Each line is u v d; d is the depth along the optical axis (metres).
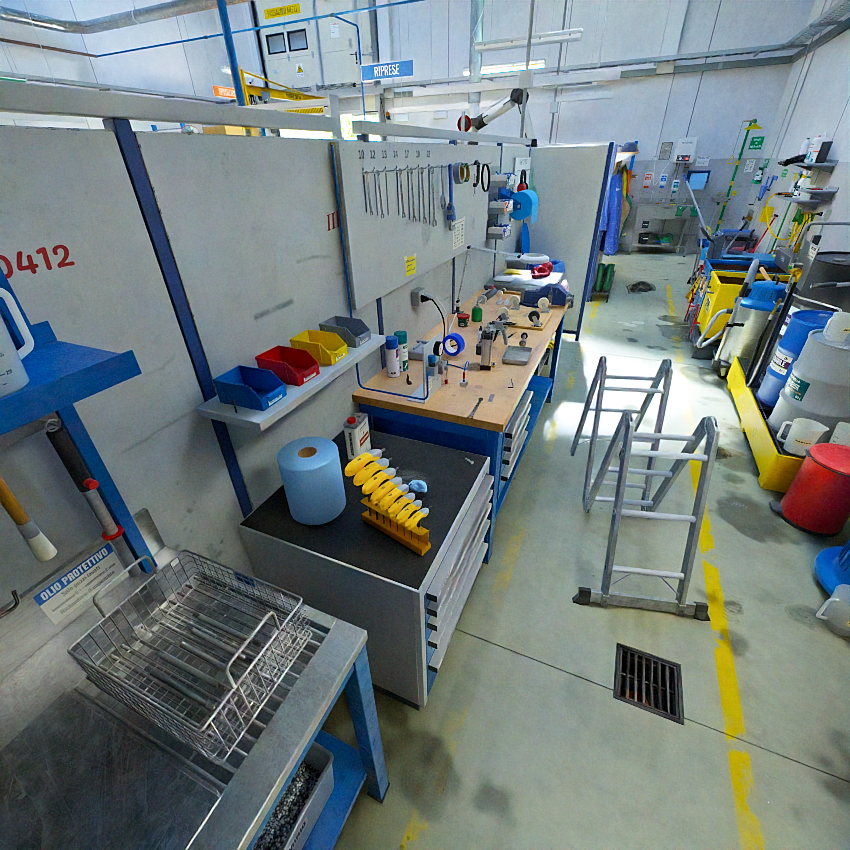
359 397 2.003
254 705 0.855
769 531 2.389
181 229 1.094
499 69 6.572
